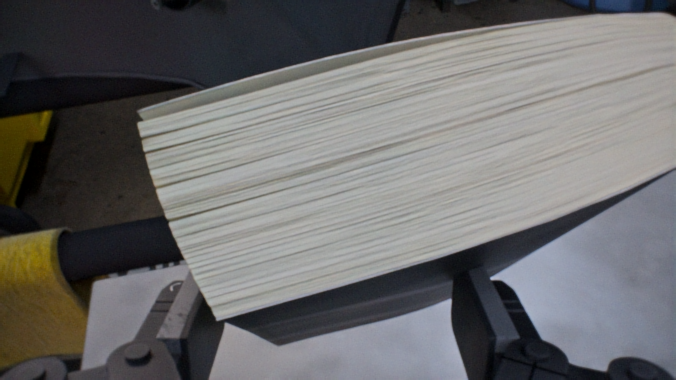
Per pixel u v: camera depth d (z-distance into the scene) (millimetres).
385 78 108
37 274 582
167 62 777
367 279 100
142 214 1569
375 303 162
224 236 98
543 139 106
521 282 350
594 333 323
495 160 104
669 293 338
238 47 685
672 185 396
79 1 749
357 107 106
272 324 139
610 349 316
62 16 764
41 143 1812
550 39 112
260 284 96
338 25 453
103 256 592
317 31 492
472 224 100
